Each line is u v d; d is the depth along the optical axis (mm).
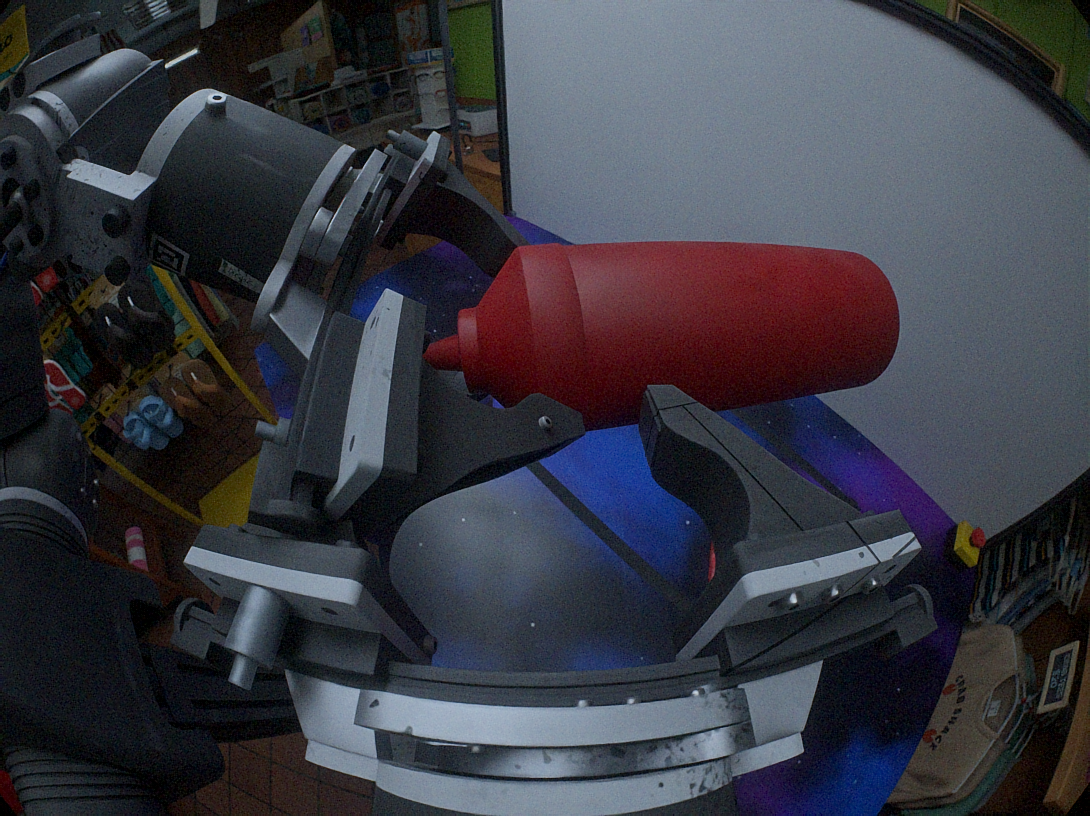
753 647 50
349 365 75
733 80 414
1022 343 249
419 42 2976
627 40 478
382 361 66
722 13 337
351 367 75
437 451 76
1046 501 246
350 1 3047
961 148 210
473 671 56
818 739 300
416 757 51
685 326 123
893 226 367
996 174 183
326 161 76
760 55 352
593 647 419
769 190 500
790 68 335
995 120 138
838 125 343
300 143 71
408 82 2113
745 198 543
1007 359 282
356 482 57
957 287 321
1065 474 203
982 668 294
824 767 269
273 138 66
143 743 61
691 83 467
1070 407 183
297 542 56
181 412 788
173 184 53
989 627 350
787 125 404
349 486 58
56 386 437
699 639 64
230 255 71
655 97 531
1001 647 275
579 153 743
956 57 129
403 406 64
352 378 74
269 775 669
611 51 515
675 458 98
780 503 71
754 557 52
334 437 65
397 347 70
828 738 296
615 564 485
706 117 494
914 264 368
